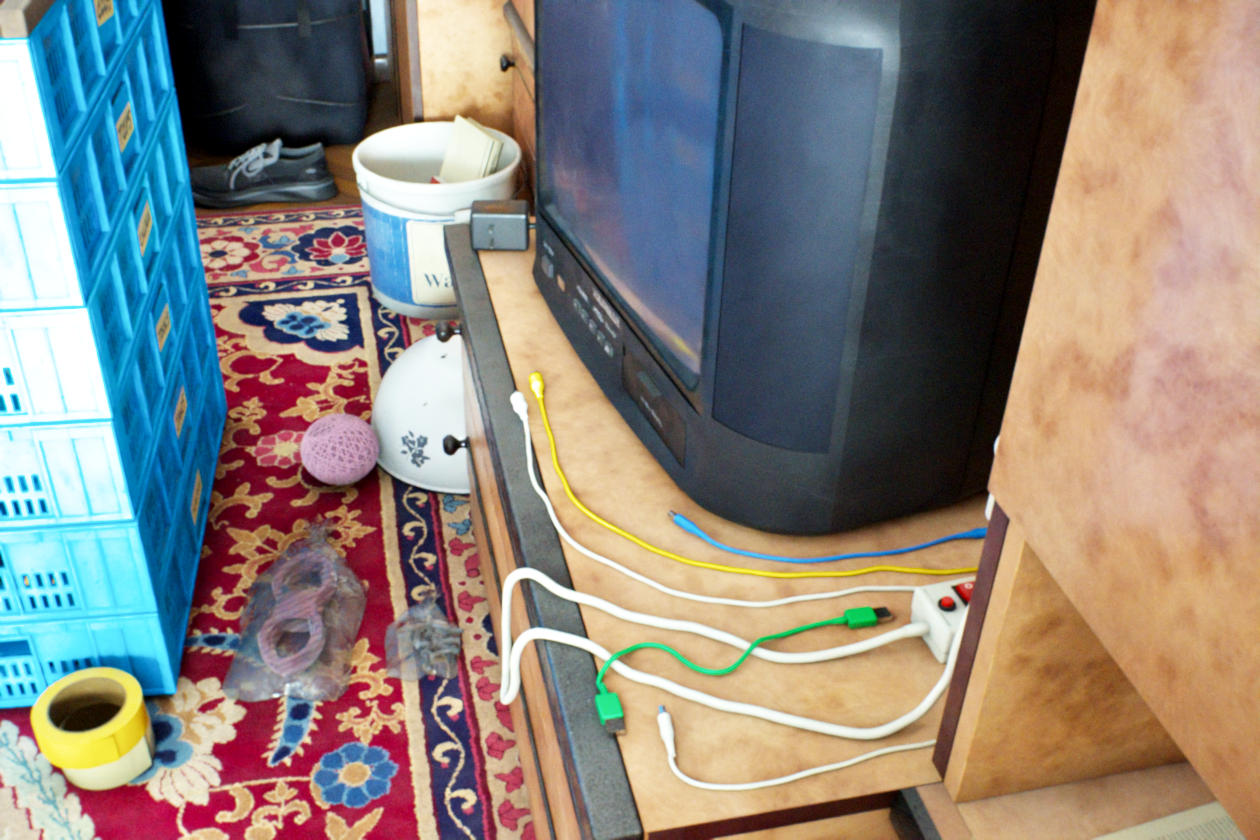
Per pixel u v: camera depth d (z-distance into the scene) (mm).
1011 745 811
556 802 1102
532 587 994
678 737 872
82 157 1236
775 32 832
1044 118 891
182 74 2956
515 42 2282
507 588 1015
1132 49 534
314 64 2741
